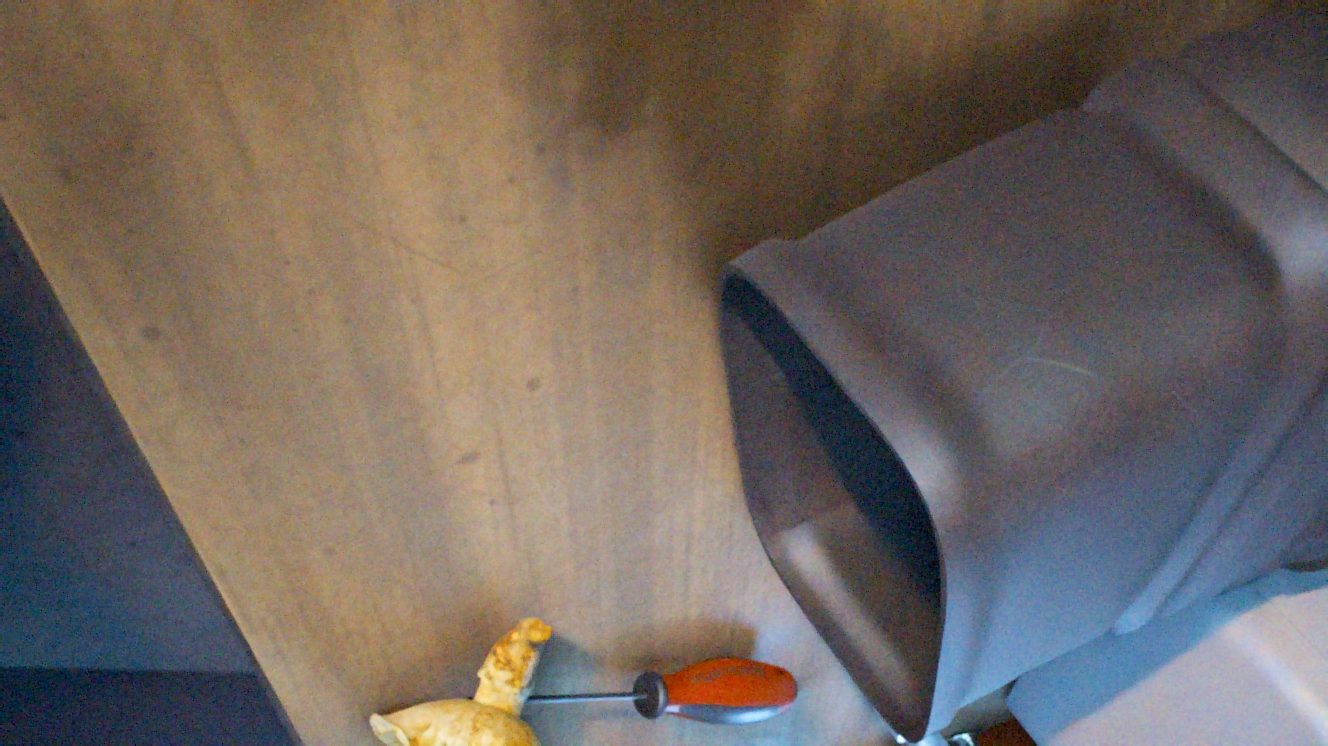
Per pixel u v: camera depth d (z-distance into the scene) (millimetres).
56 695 1140
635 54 224
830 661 506
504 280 249
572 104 225
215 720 1247
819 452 361
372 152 210
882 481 389
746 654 455
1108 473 260
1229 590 410
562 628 367
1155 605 360
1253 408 281
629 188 248
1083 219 259
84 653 1168
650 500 340
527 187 234
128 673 1215
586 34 215
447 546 306
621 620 383
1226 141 268
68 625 1129
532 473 302
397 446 269
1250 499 333
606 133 234
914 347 248
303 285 223
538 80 217
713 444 336
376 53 197
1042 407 244
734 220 272
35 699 1121
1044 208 261
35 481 988
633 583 370
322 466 261
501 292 251
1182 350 251
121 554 1098
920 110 278
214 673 1292
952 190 265
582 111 227
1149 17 298
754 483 359
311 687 320
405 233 227
